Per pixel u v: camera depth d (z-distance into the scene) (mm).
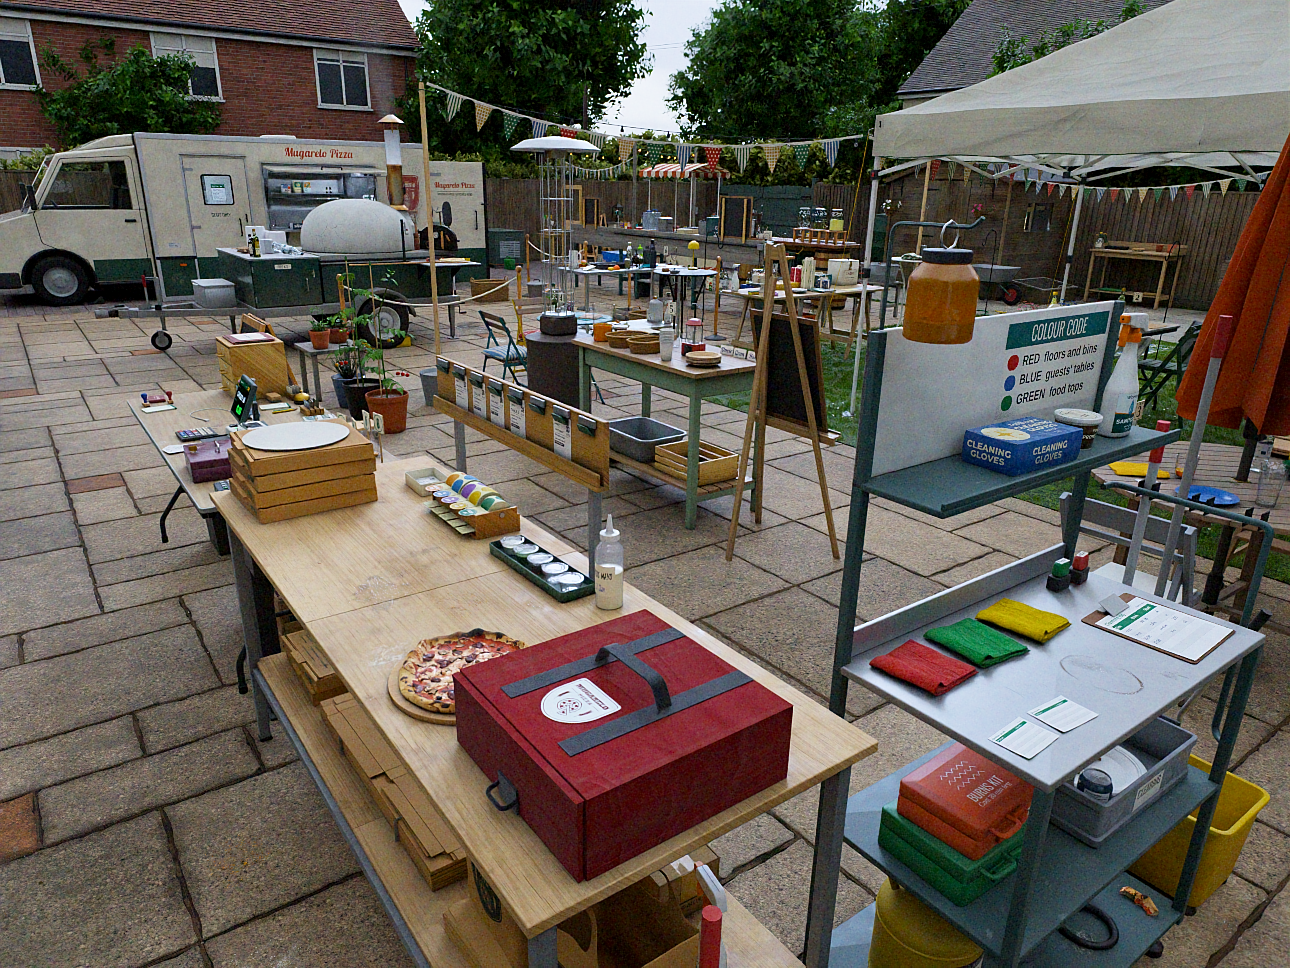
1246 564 3726
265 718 2892
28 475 5416
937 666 1694
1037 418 1793
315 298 9163
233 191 12934
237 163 12862
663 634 1574
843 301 13107
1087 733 1514
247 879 2342
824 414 4159
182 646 3489
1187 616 1927
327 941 2157
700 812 1307
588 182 20487
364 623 1885
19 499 5019
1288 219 2982
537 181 19712
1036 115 5454
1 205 14238
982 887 1647
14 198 14312
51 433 6291
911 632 1847
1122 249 14184
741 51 30258
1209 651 1785
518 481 5462
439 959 1759
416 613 1932
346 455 2491
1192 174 15893
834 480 5581
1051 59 6051
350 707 2473
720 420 6943
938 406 1676
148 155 12185
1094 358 1983
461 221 15224
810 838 2524
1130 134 5033
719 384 4579
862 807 1885
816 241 13278
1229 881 2393
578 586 2065
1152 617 1920
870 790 1938
